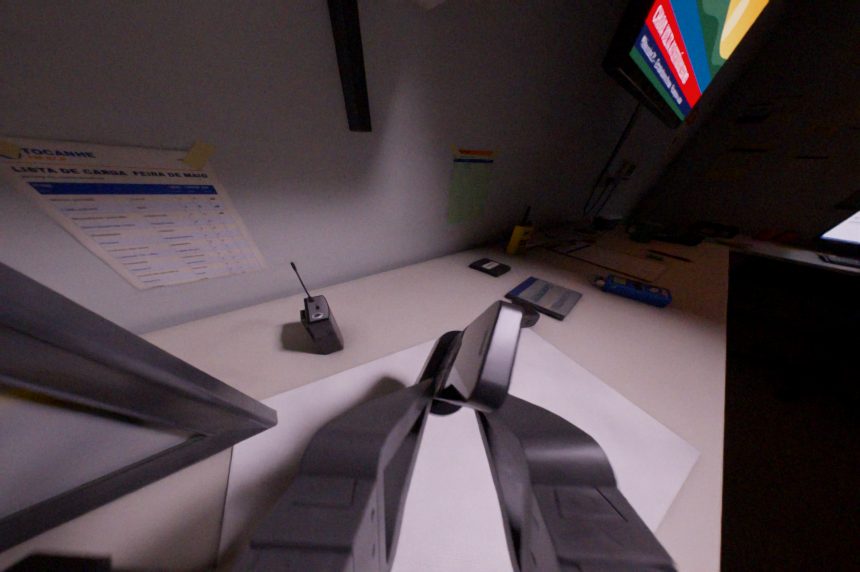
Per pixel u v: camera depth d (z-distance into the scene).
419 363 0.294
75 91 0.190
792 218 1.579
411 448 0.083
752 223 1.713
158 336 0.309
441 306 0.418
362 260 0.490
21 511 0.139
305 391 0.249
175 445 0.172
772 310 1.834
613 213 1.654
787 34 1.319
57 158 0.203
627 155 1.089
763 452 0.926
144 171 0.237
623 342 0.364
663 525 0.176
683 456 0.217
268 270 0.380
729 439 0.963
